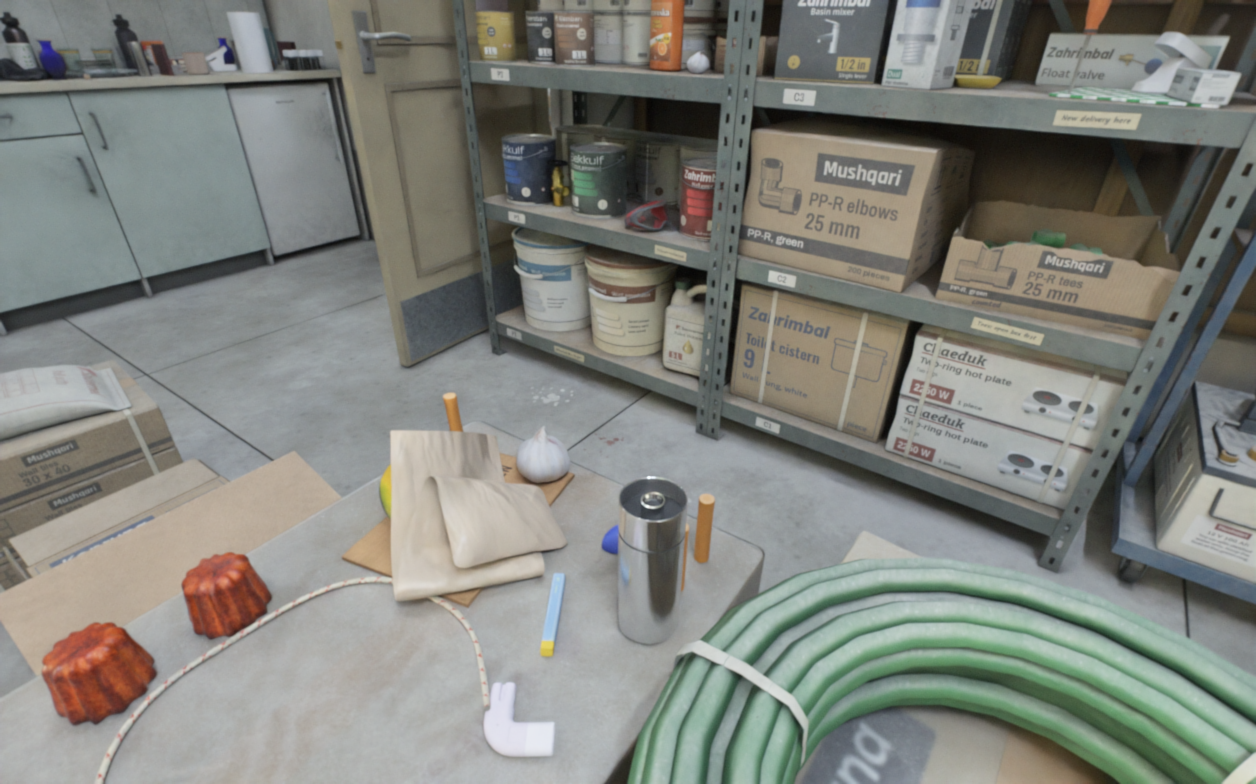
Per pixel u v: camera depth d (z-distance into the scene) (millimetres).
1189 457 1312
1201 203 1510
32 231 2331
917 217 1292
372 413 1948
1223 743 270
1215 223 1022
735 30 1336
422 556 489
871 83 1298
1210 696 290
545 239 2063
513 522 505
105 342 2339
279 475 1058
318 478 1077
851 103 1268
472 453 538
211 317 2552
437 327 2257
